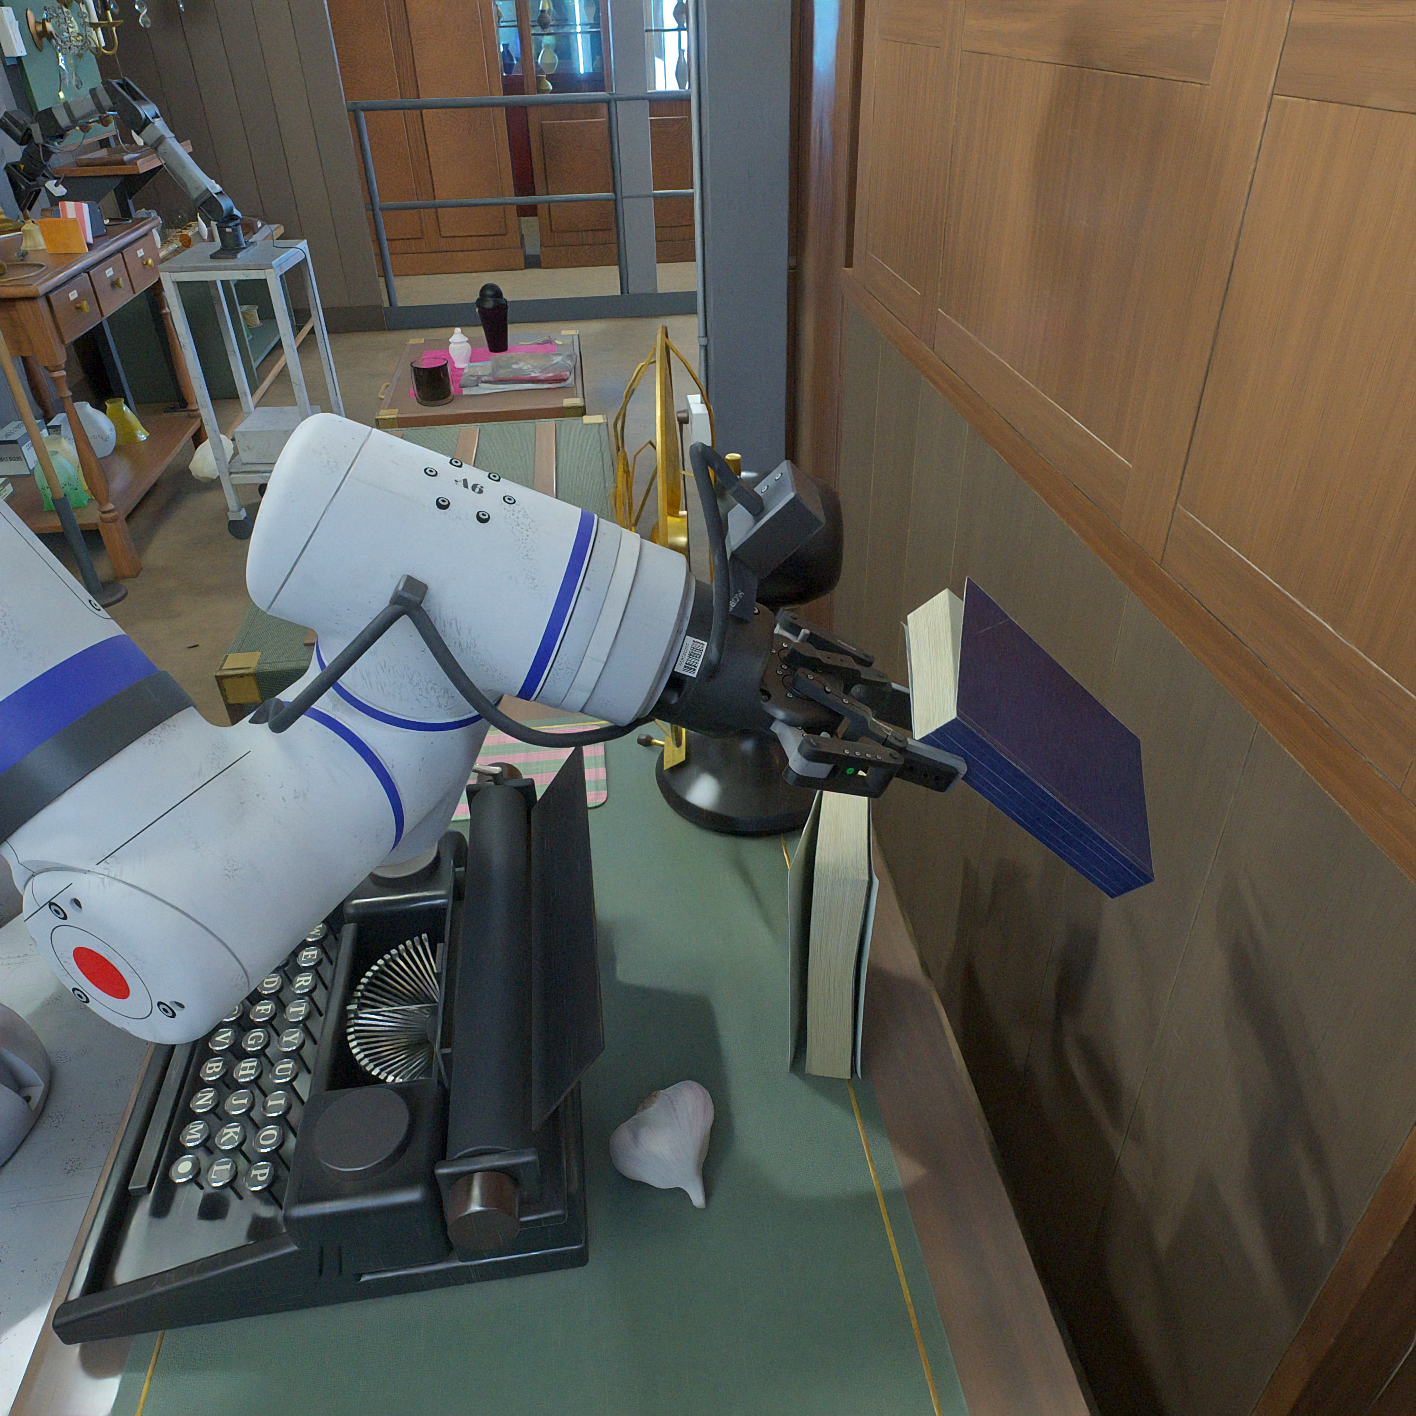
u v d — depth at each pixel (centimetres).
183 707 47.6
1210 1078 78.0
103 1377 56.4
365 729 53.0
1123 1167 93.9
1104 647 88.7
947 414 122.4
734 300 202.3
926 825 145.9
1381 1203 60.6
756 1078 70.9
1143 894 85.8
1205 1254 81.0
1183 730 77.5
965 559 120.7
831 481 199.0
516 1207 50.6
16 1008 90.6
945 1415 54.0
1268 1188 71.9
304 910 49.0
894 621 152.9
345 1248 55.5
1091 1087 99.2
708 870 87.8
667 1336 57.5
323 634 51.6
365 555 47.1
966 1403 54.5
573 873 63.6
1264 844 68.9
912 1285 59.4
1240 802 71.1
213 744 48.2
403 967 71.2
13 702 42.8
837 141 172.4
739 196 192.4
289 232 499.2
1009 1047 120.6
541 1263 58.9
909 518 141.1
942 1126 67.7
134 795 44.4
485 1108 53.6
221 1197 63.5
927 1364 55.9
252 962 46.5
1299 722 64.1
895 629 152.8
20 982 93.0
